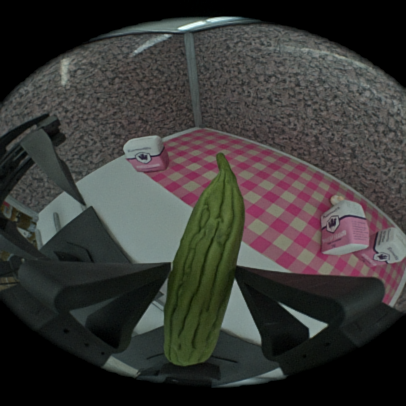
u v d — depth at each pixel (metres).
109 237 0.299
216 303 0.053
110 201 0.402
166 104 0.491
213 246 0.067
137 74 0.264
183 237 0.079
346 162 0.355
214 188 0.084
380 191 0.297
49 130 0.055
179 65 0.304
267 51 0.133
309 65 0.124
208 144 0.577
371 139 0.215
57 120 0.054
